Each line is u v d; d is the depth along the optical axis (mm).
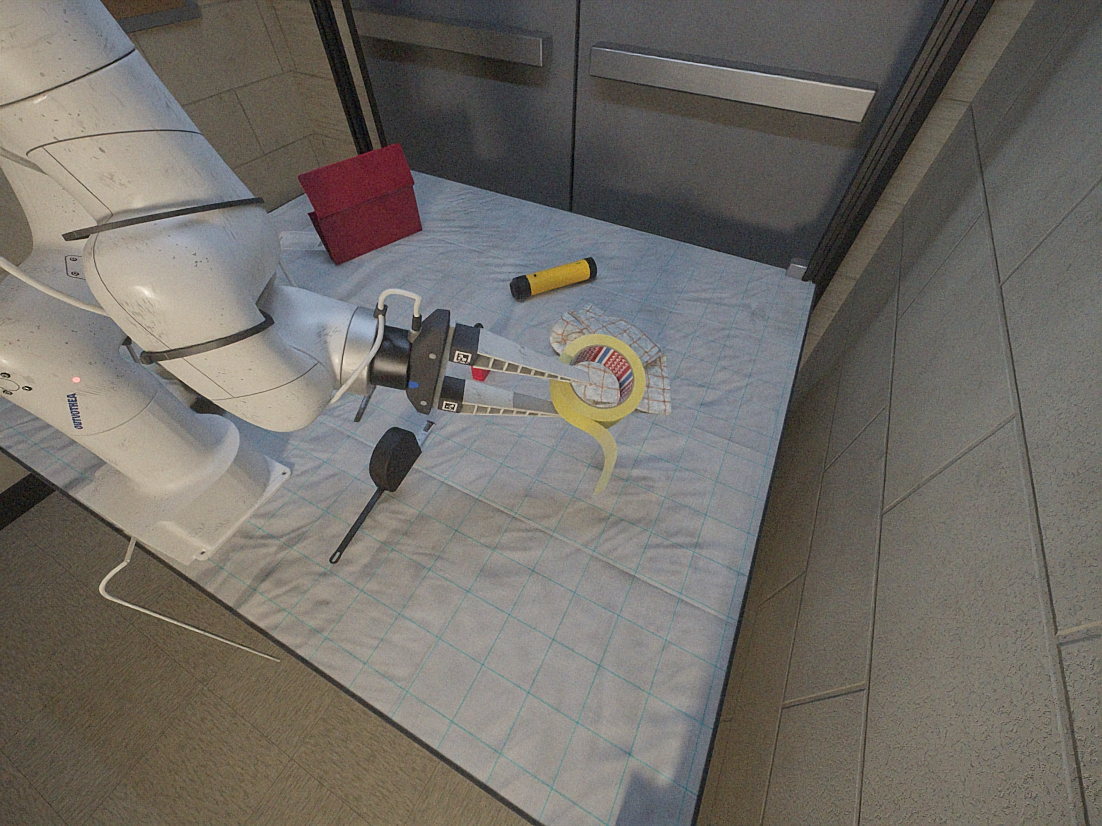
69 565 1296
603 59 1024
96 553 1319
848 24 842
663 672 431
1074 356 349
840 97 877
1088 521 282
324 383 350
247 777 1005
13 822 955
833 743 446
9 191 1126
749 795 575
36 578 1272
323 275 825
